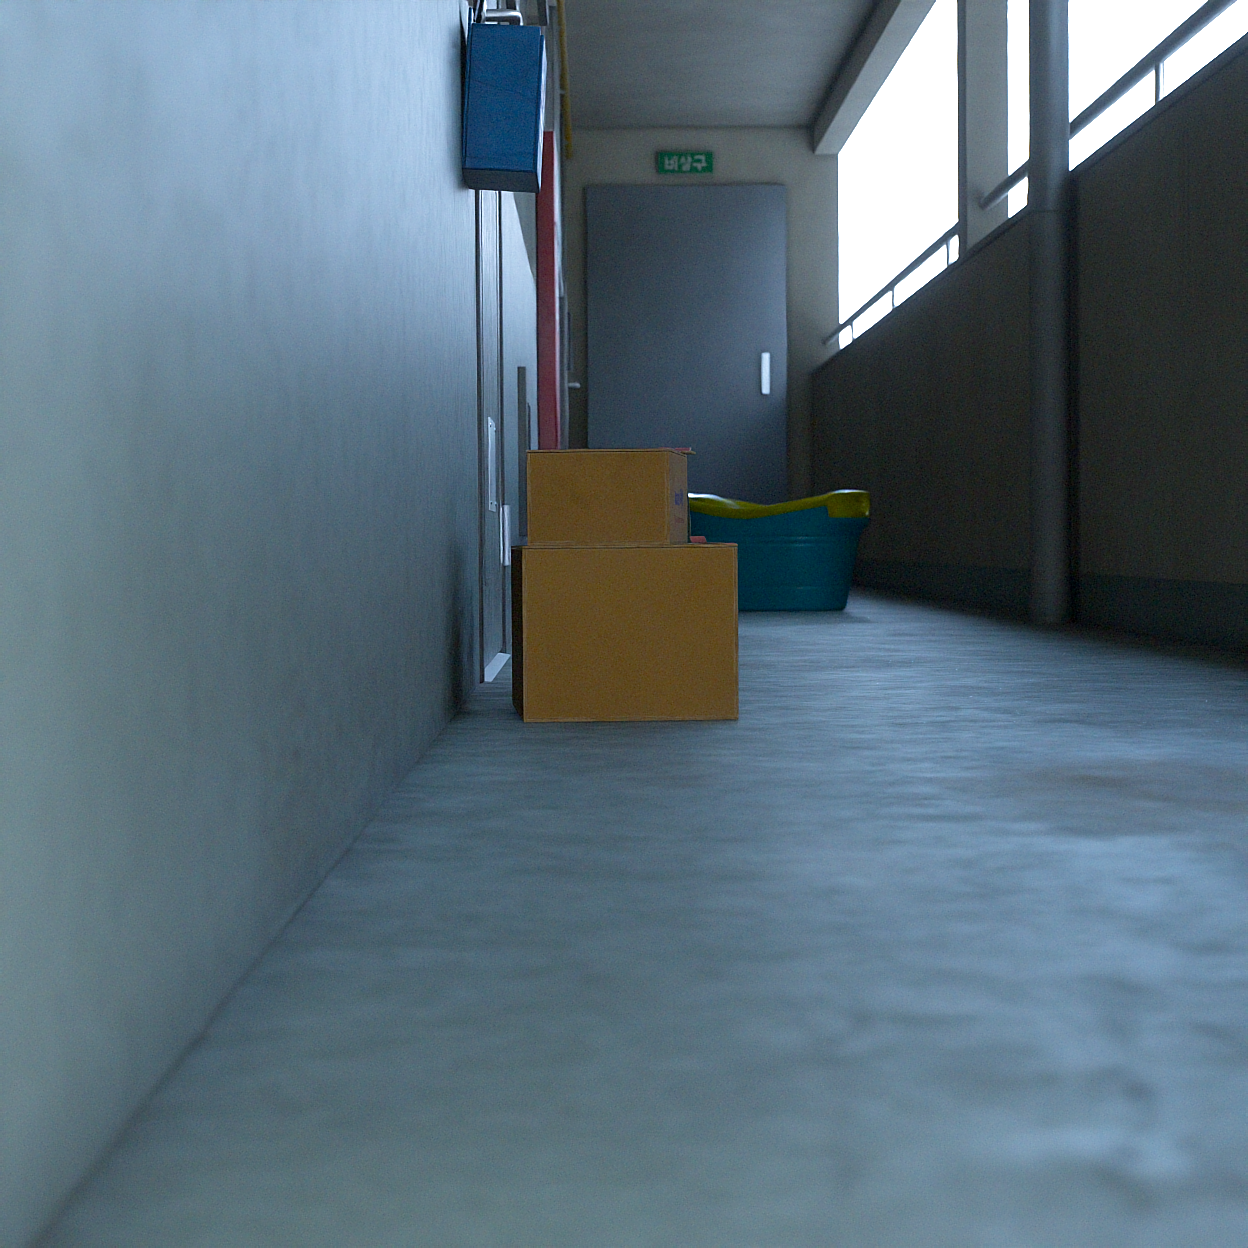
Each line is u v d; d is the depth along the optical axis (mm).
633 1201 828
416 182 2522
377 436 2042
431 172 2760
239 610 1241
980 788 2180
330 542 1671
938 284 8915
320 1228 798
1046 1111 952
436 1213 815
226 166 1209
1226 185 4861
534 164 3409
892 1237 782
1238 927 1396
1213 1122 932
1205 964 1276
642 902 1510
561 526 3099
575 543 3097
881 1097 979
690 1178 857
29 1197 773
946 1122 936
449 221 3101
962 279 8336
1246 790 2145
